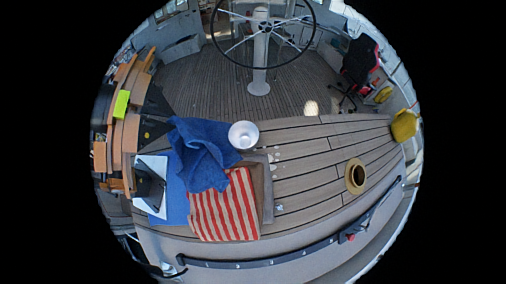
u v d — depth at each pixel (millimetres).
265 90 1489
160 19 904
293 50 2072
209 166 270
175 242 223
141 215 234
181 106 1424
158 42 1457
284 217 274
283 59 1864
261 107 1416
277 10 1493
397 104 947
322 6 1033
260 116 1371
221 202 256
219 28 2896
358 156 336
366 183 299
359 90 1089
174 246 216
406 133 242
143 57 1194
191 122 195
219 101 1443
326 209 278
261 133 354
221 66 1738
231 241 246
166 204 262
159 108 107
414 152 436
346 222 256
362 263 123
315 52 2165
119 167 58
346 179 305
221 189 264
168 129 128
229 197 261
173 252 205
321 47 1927
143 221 227
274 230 261
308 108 1443
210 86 1548
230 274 197
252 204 255
